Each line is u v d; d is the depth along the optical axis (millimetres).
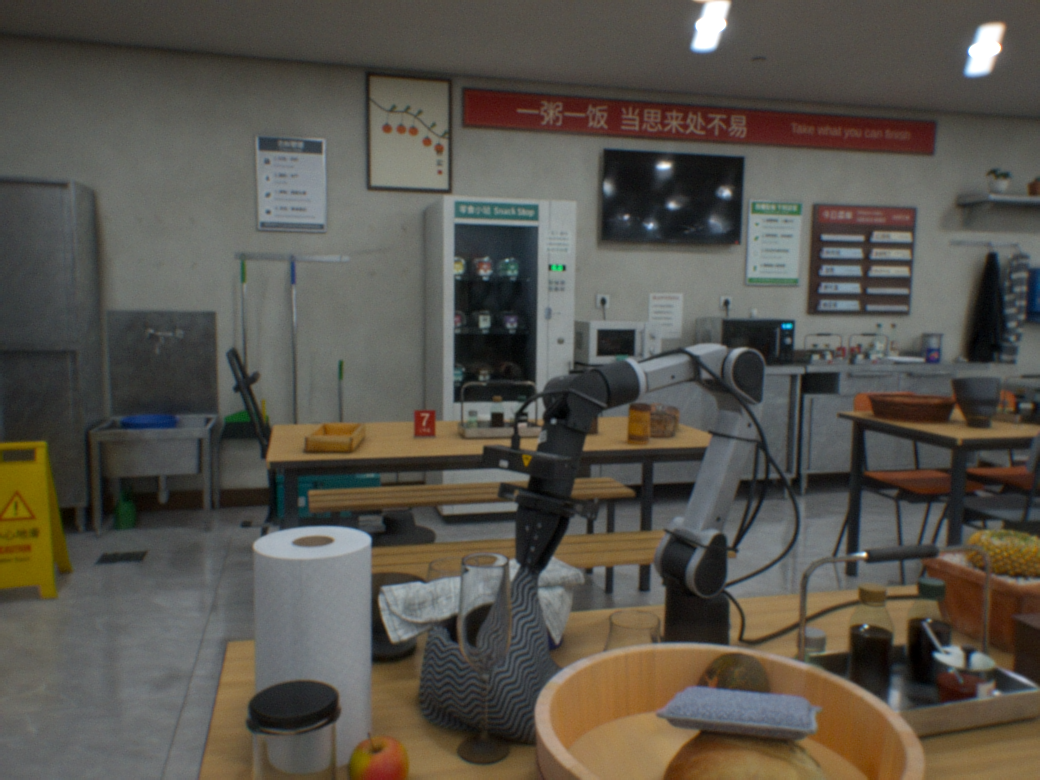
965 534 4704
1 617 3337
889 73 5038
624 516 4965
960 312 6215
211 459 4866
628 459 2956
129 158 4739
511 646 996
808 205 5819
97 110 4676
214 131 4832
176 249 4846
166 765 2303
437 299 4747
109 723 2524
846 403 5562
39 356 4346
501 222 4582
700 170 5505
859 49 4566
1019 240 6275
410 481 5316
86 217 4529
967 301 6220
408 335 5225
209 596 3573
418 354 5253
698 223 5541
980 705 1017
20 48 4558
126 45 4679
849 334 6005
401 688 1099
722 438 1216
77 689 2738
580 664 953
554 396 1085
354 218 5072
